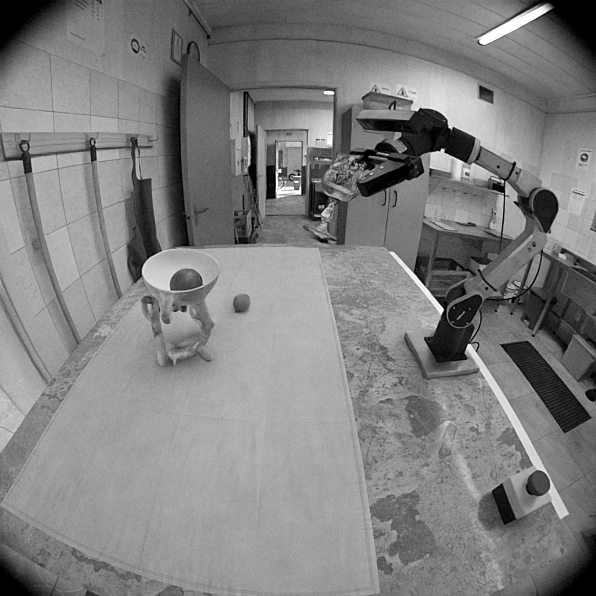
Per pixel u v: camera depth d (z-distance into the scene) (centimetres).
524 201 33.4
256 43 149.9
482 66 145.3
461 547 20.2
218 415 42.9
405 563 20.2
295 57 160.2
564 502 65.9
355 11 112.7
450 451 34.9
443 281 232.3
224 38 143.9
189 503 28.1
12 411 108.1
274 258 106.7
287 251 114.1
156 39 78.0
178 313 70.9
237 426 41.2
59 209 57.1
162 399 44.7
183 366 53.0
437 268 275.1
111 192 85.7
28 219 44.3
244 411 44.1
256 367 54.0
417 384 49.3
